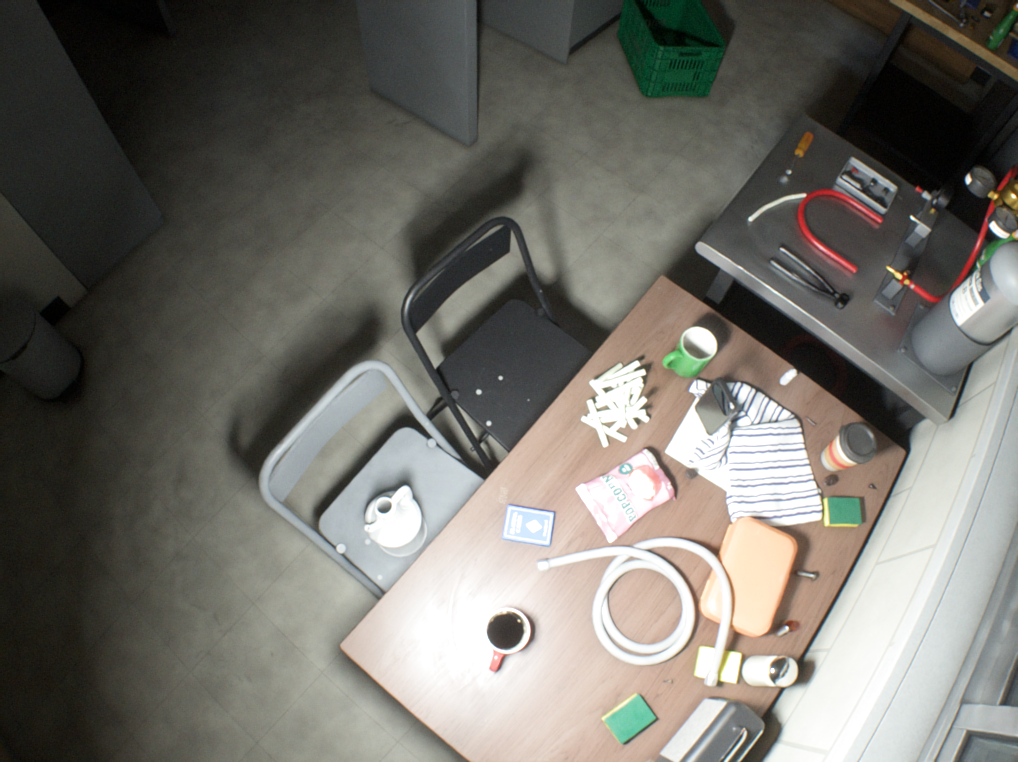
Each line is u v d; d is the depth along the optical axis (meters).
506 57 2.929
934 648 0.767
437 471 1.552
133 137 2.678
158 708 1.639
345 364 2.176
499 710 1.053
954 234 1.388
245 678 1.704
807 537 1.201
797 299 1.278
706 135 2.728
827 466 1.259
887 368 1.210
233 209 2.476
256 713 1.659
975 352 1.096
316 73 2.861
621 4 2.954
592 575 1.166
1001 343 1.146
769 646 1.104
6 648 1.669
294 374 2.154
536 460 1.266
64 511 1.896
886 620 0.921
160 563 1.843
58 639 1.702
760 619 1.060
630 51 2.917
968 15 1.915
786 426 1.266
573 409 1.317
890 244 1.359
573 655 1.099
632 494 1.197
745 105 2.840
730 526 1.165
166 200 2.499
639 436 1.294
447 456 1.570
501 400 1.640
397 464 1.557
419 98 2.601
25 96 1.596
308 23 3.056
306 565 1.868
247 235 2.417
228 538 1.893
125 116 2.748
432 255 2.387
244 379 2.140
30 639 1.692
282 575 1.850
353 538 1.472
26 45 1.498
